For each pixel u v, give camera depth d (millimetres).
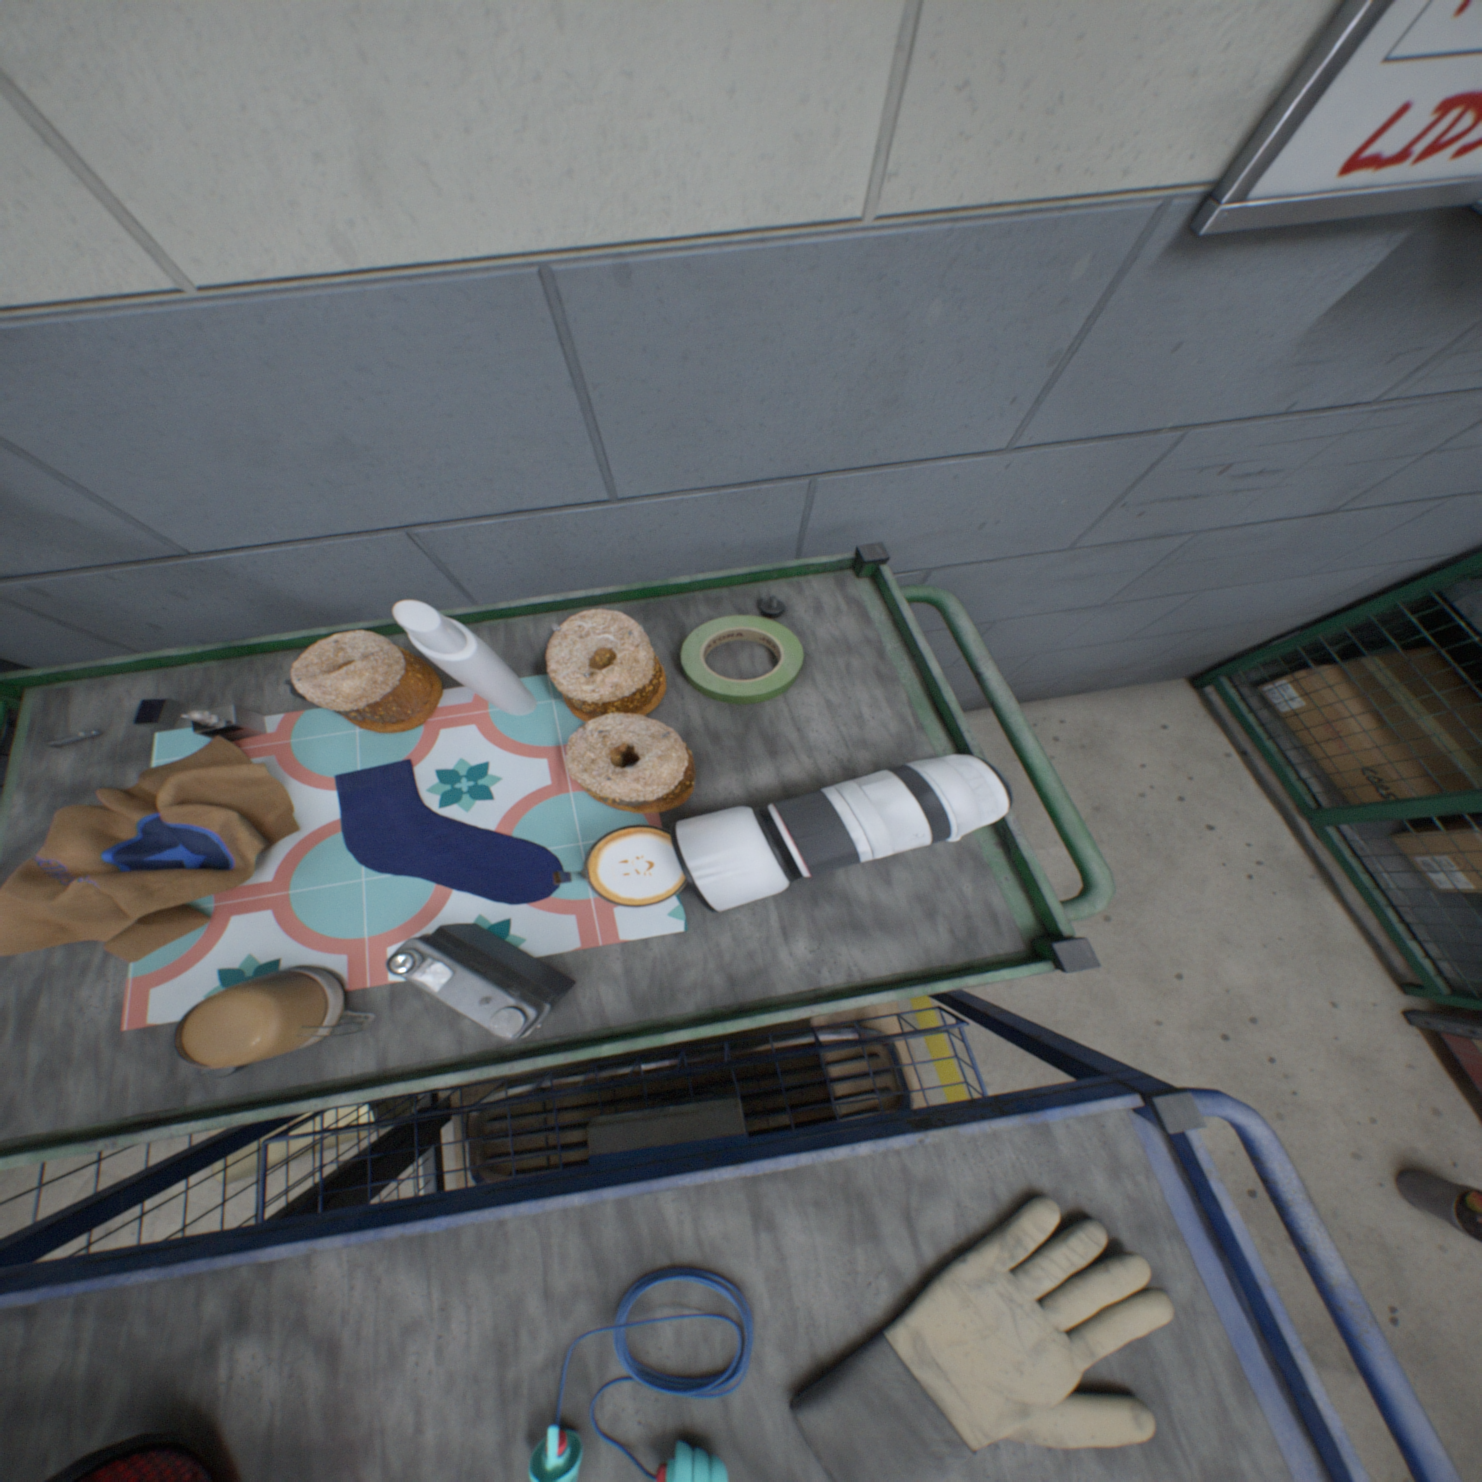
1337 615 1208
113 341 313
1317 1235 371
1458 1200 1023
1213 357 452
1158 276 376
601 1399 329
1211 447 566
